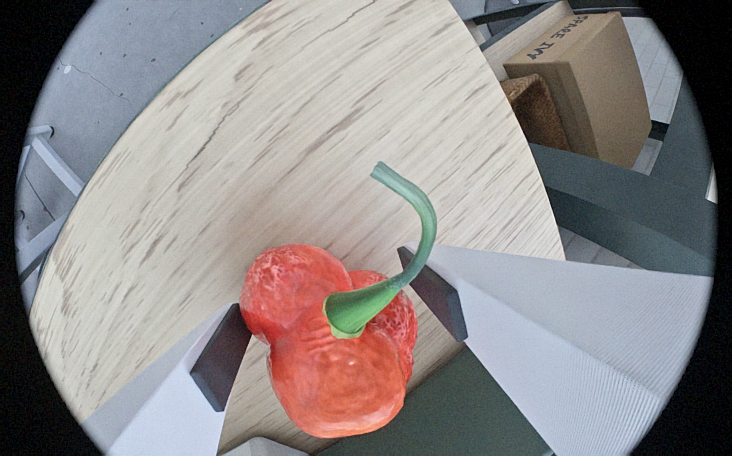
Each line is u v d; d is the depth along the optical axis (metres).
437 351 0.114
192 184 0.068
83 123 0.622
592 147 0.406
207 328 0.055
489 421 0.081
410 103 0.080
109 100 0.642
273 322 0.056
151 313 0.073
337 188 0.081
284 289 0.057
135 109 0.690
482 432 0.079
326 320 0.053
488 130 0.091
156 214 0.066
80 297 0.062
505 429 0.075
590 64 0.343
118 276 0.066
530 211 0.108
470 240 0.101
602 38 0.339
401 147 0.083
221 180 0.070
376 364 0.054
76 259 0.059
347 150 0.078
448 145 0.087
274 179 0.075
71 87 0.558
